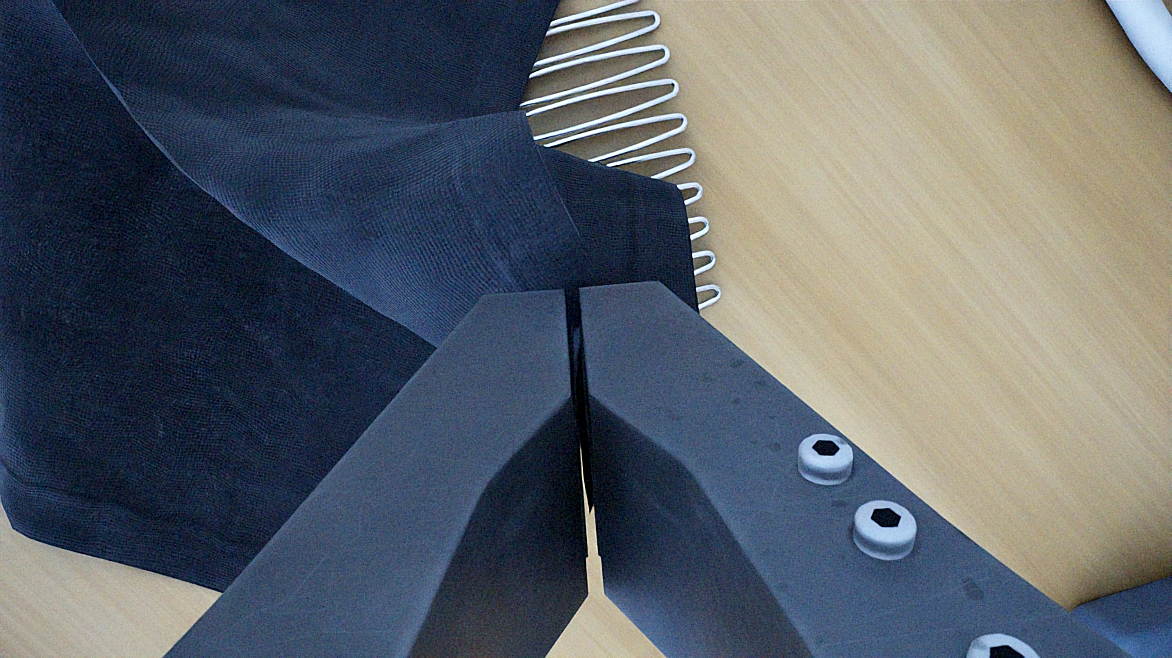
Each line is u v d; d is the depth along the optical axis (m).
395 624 0.055
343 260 0.104
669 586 0.076
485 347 0.083
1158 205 0.173
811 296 0.166
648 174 0.161
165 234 0.148
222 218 0.150
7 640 0.153
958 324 0.169
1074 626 0.051
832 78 0.164
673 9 0.160
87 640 0.154
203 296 0.150
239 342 0.152
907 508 0.061
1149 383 0.175
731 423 0.071
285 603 0.057
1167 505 0.177
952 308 0.169
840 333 0.167
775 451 0.067
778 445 0.068
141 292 0.146
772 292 0.165
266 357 0.153
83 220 0.143
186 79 0.117
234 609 0.057
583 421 0.090
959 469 0.171
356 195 0.101
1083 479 0.174
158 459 0.150
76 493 0.147
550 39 0.157
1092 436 0.174
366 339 0.154
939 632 0.052
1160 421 0.175
